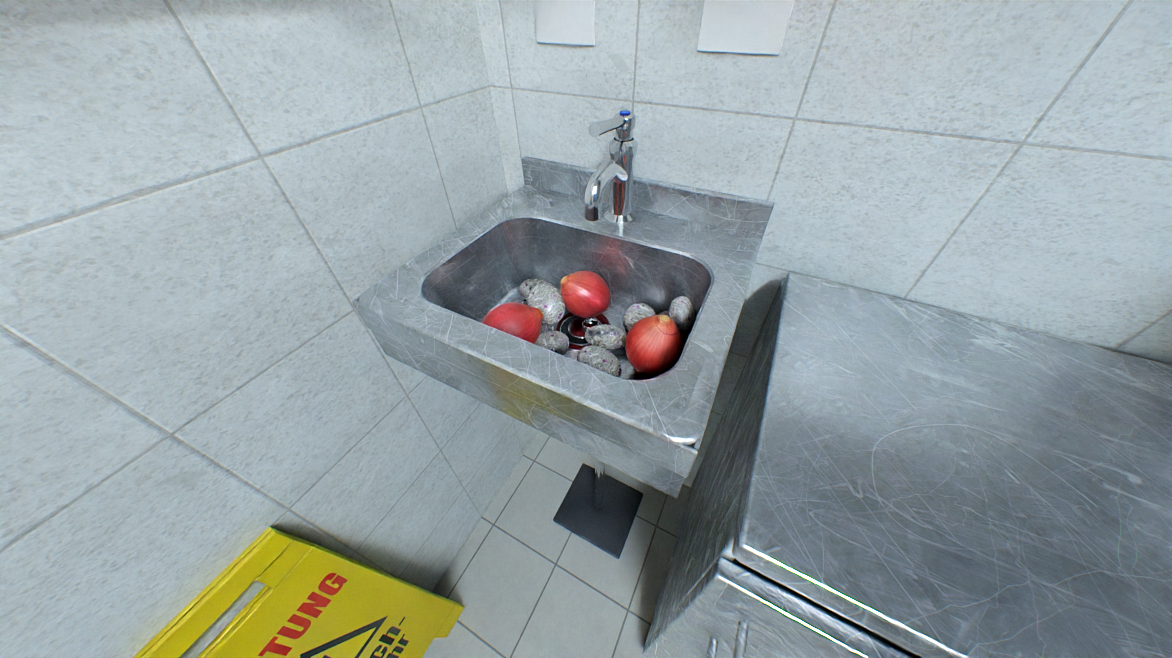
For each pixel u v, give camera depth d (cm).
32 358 26.4
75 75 24.5
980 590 23.7
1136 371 36.5
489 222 54.3
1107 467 29.4
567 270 58.6
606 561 93.3
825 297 45.5
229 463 40.1
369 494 60.4
